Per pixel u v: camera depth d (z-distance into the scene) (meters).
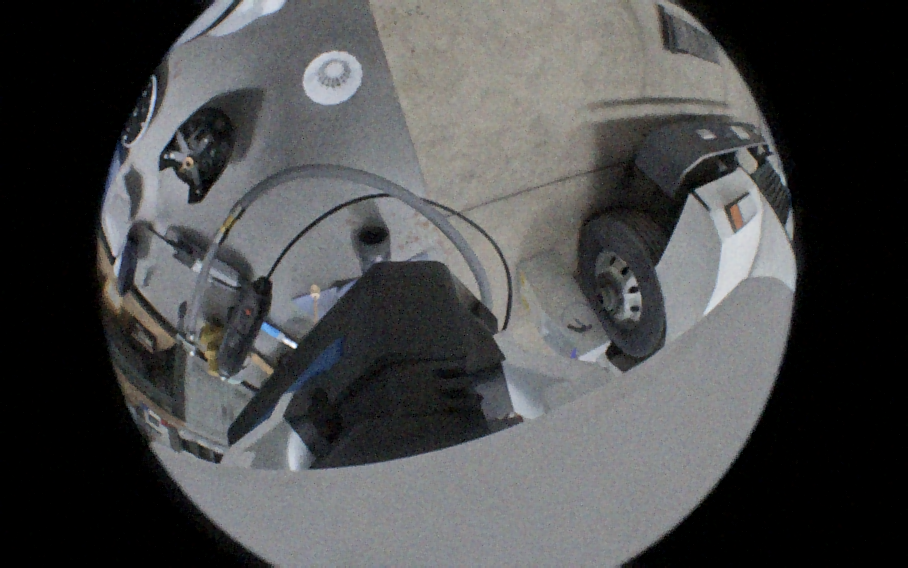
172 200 0.363
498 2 0.909
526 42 1.087
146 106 0.181
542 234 2.093
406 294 0.127
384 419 0.075
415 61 1.070
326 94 0.309
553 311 1.956
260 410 0.129
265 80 0.311
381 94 0.394
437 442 0.071
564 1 0.910
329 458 0.070
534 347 3.587
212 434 1.547
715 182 0.889
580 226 2.150
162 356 1.679
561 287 2.047
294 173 0.166
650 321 1.528
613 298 1.832
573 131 1.523
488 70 1.173
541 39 1.081
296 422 0.071
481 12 0.942
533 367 0.064
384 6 0.837
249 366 0.798
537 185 1.756
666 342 1.308
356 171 0.174
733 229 0.764
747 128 1.060
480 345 0.083
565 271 2.115
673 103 1.459
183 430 1.328
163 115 0.243
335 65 0.318
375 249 0.532
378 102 0.402
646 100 1.425
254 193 0.163
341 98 0.309
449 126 1.348
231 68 0.268
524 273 2.190
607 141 1.624
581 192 1.895
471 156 1.502
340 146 0.436
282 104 0.351
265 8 0.213
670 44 1.004
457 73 1.156
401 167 0.497
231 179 0.400
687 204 0.928
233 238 0.479
